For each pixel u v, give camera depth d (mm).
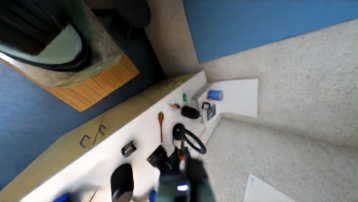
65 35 205
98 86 479
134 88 1247
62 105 836
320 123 490
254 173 517
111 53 324
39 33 143
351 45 326
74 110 889
